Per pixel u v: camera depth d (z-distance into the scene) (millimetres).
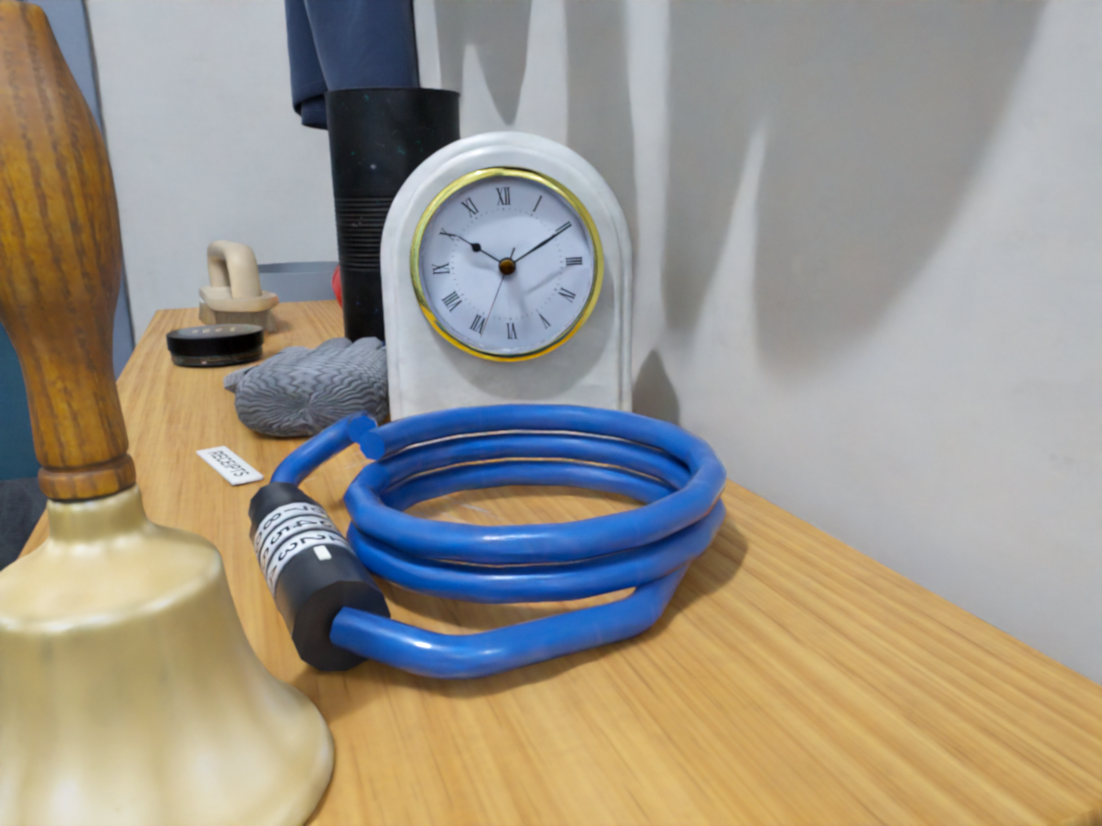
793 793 186
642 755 199
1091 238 238
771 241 377
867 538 338
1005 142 261
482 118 760
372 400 452
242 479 389
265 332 824
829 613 264
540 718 213
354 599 231
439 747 203
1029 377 261
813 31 337
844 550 309
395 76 945
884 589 279
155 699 163
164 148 1217
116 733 159
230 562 307
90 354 160
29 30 146
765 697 221
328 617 229
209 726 170
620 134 506
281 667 238
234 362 659
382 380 465
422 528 251
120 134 1194
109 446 165
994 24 260
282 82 1251
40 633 155
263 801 172
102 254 157
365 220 625
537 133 635
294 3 995
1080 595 253
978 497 284
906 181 299
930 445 302
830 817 179
